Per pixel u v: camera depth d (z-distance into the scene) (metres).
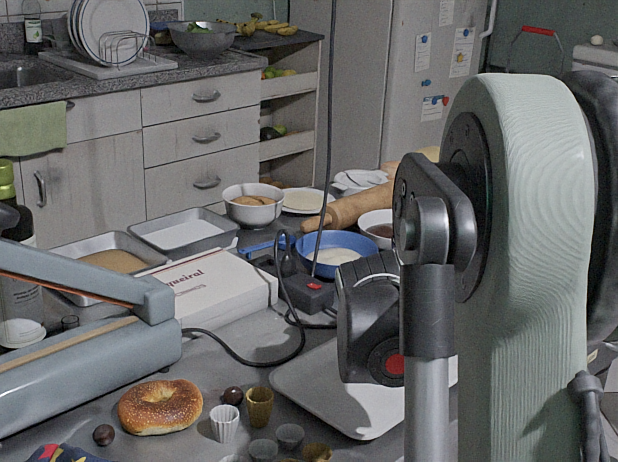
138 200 2.619
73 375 0.921
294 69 3.417
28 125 2.191
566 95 0.309
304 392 1.006
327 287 1.202
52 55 2.642
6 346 0.981
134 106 2.486
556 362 0.302
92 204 2.497
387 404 0.991
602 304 0.304
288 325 1.160
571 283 0.298
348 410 0.976
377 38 3.137
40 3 2.706
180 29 2.806
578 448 0.297
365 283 0.851
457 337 0.352
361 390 1.016
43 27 2.711
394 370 0.752
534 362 0.307
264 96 3.152
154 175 2.631
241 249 1.347
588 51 3.179
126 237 1.328
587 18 3.861
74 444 0.898
